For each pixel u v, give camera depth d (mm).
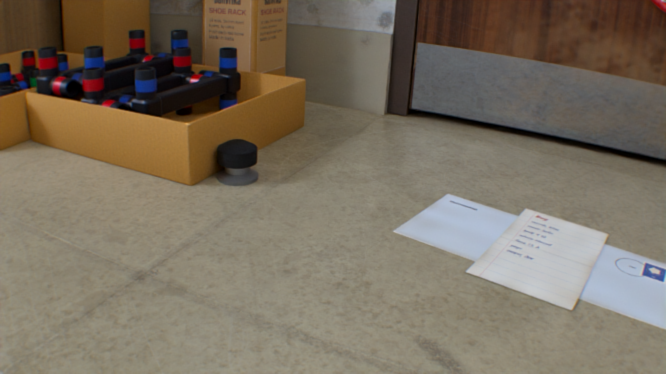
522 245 422
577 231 450
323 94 782
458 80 703
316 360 290
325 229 433
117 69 600
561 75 645
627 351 302
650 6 570
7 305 304
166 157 494
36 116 562
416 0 688
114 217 426
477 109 706
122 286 339
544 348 306
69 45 802
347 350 300
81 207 438
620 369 287
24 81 742
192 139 479
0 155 536
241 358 287
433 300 350
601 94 631
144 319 310
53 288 328
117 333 295
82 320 302
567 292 361
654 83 599
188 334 302
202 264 373
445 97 718
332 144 625
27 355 266
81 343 283
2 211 418
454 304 347
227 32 694
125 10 788
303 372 281
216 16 692
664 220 484
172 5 847
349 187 514
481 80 690
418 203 490
